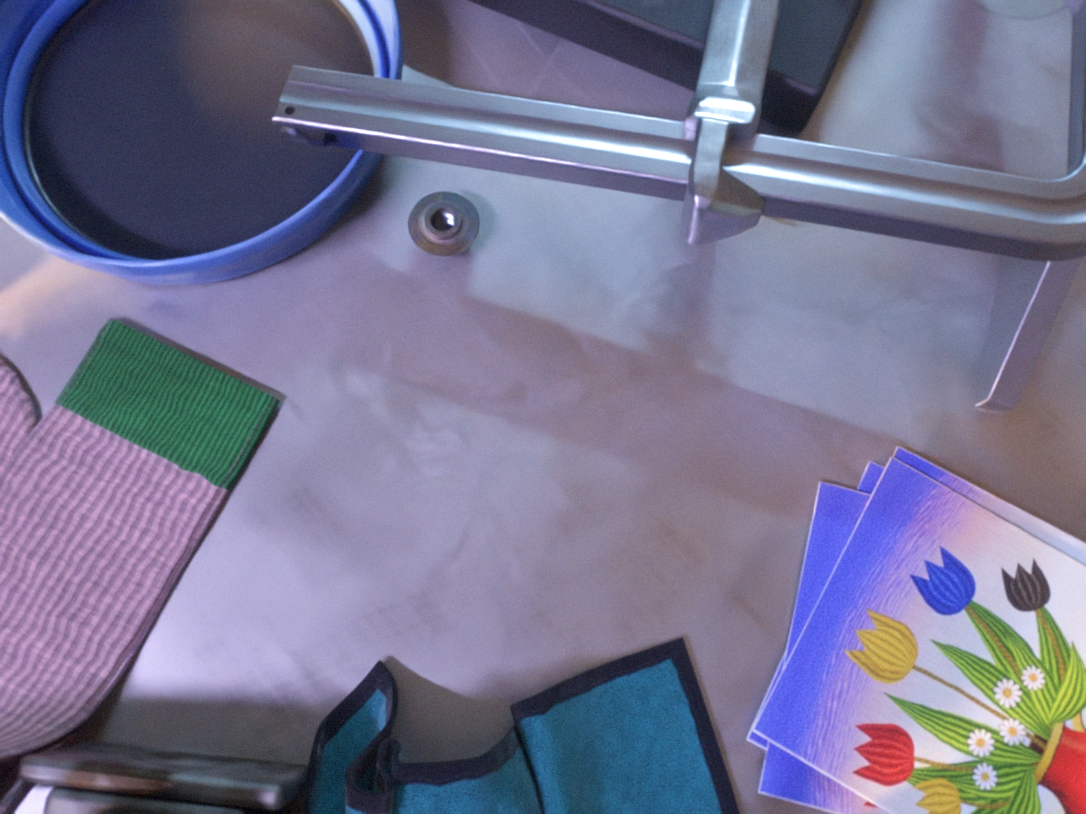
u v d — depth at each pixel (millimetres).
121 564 316
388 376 339
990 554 317
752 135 299
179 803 260
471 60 375
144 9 377
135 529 319
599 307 347
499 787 267
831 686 305
